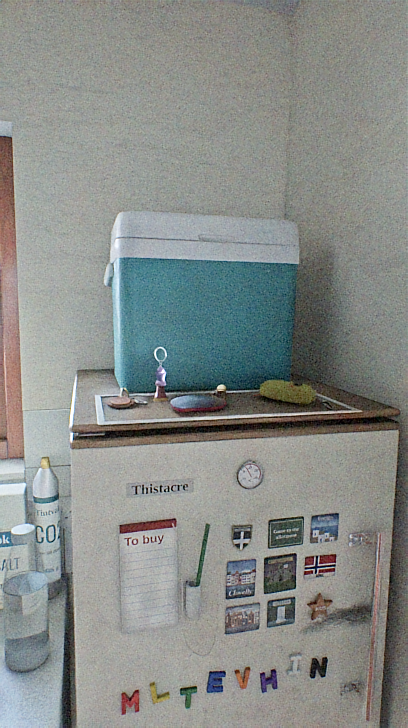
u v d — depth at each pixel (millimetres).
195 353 930
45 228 1166
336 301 1060
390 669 894
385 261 885
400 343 848
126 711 743
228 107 1240
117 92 1168
